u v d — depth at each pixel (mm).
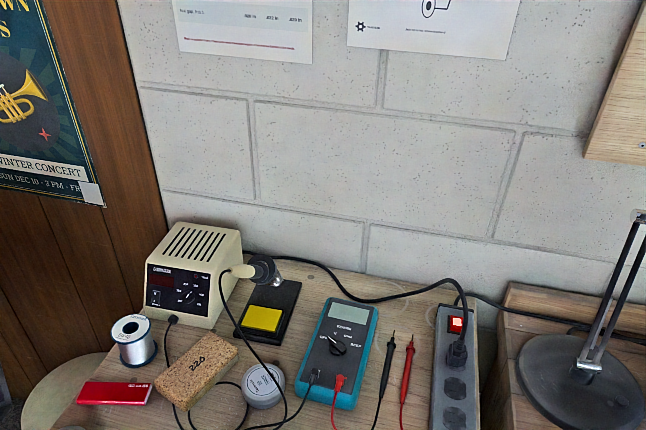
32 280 1157
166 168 838
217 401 638
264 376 643
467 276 808
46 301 1198
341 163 740
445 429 573
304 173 769
